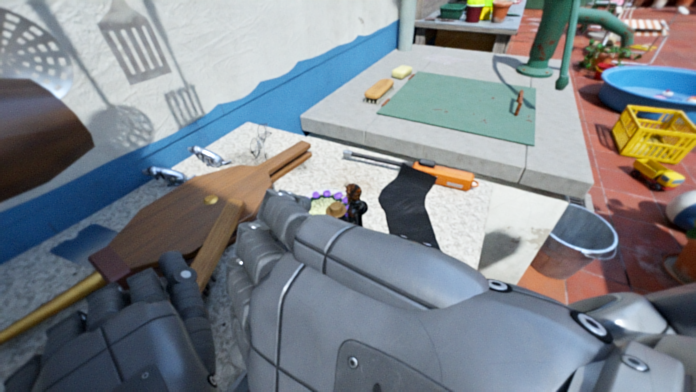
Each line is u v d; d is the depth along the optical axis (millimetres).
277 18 758
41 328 350
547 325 63
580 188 700
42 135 76
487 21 1675
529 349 61
